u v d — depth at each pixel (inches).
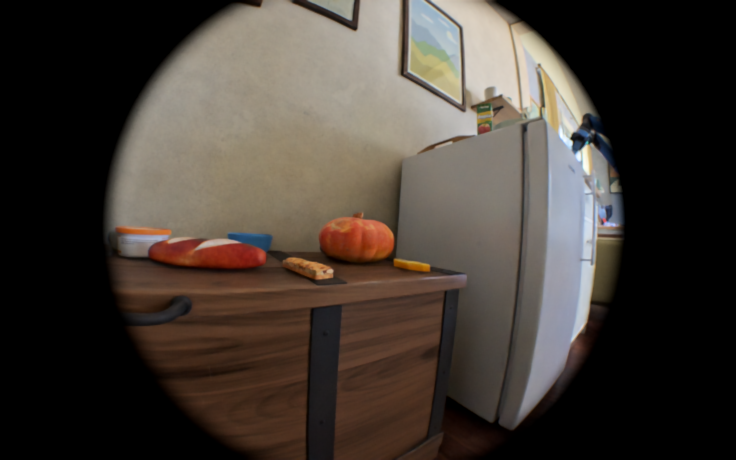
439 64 41.99
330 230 18.68
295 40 27.02
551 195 19.18
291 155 27.47
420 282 15.17
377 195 34.65
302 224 28.42
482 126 26.30
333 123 30.40
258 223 25.61
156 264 11.98
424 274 16.52
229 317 9.45
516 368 19.59
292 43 26.84
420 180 32.40
